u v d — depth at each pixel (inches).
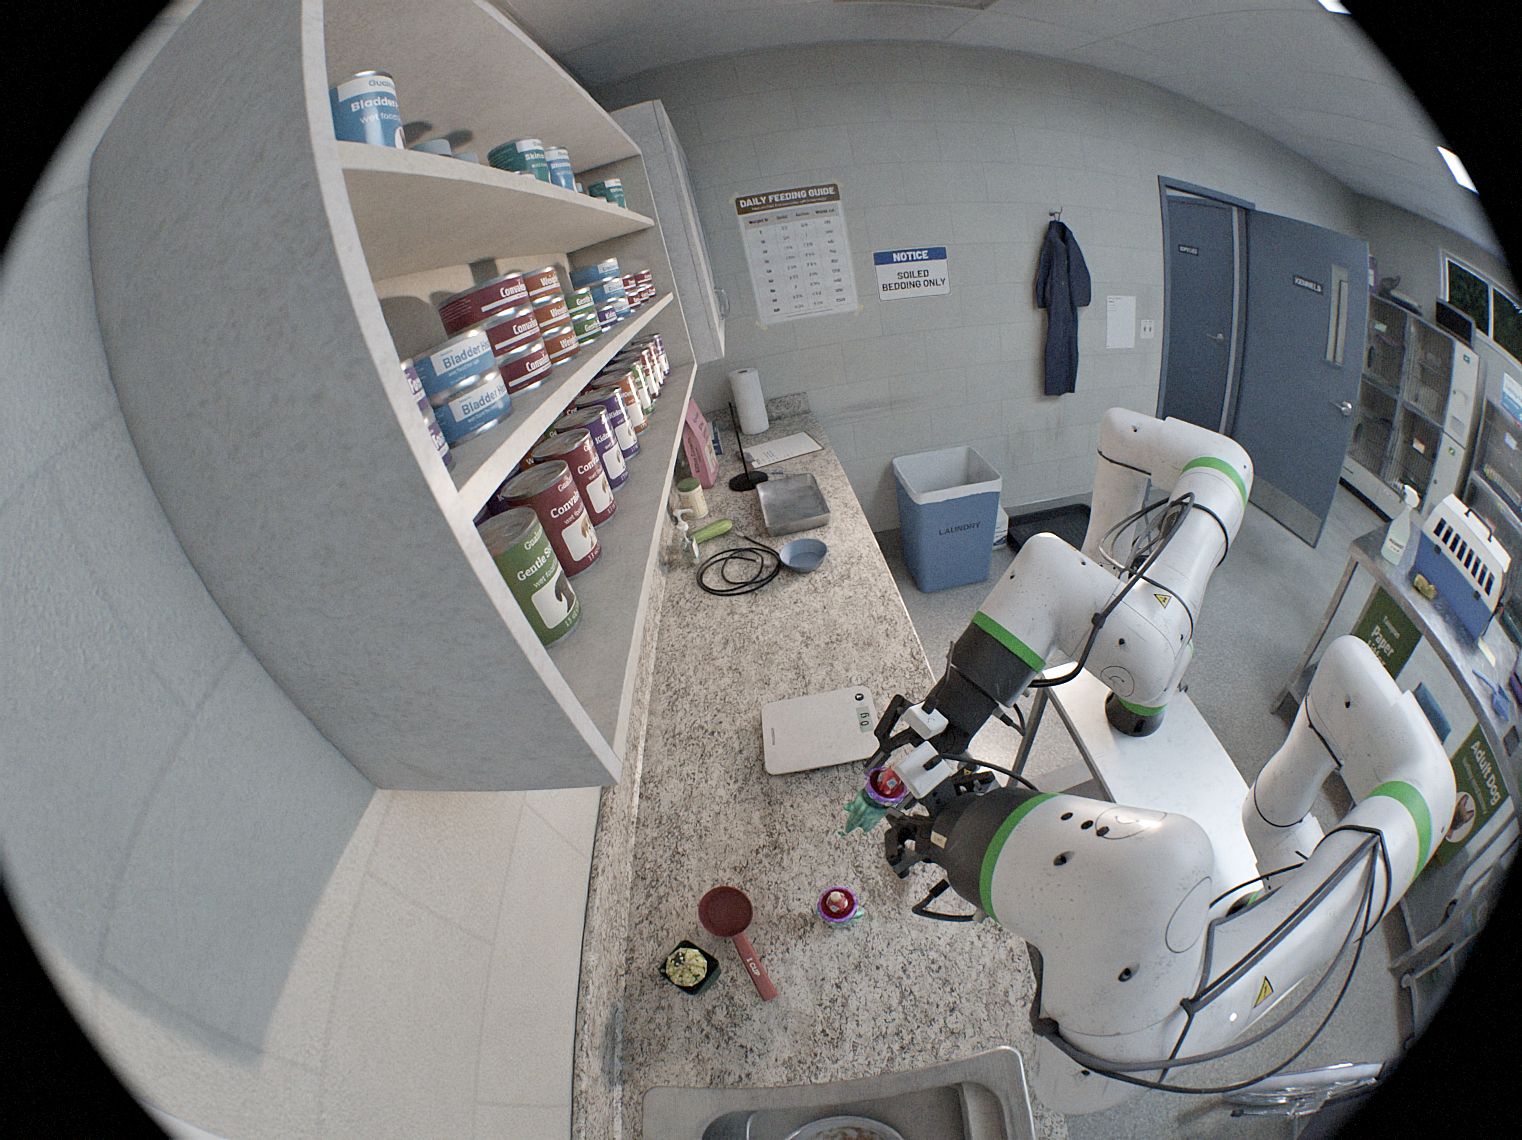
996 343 85.14
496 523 16.84
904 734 22.27
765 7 37.82
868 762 23.15
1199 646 69.27
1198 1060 3.98
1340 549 70.14
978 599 94.33
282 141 3.44
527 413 13.28
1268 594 71.11
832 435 95.99
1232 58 19.77
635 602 18.43
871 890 26.44
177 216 3.21
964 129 60.79
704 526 65.45
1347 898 4.49
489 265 26.76
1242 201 56.87
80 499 3.83
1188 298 103.10
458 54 9.81
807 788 33.44
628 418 29.88
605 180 33.61
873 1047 18.40
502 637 9.61
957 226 72.15
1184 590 16.85
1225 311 89.54
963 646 20.88
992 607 20.48
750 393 83.85
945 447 98.07
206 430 6.09
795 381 89.44
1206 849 6.21
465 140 19.03
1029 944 44.06
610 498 24.16
